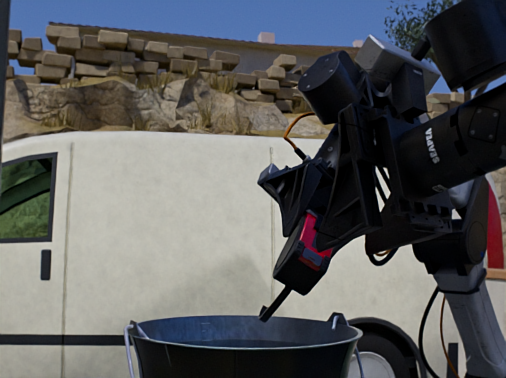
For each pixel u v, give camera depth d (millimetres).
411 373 3889
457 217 3790
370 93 705
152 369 729
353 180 517
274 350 672
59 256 3365
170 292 3444
